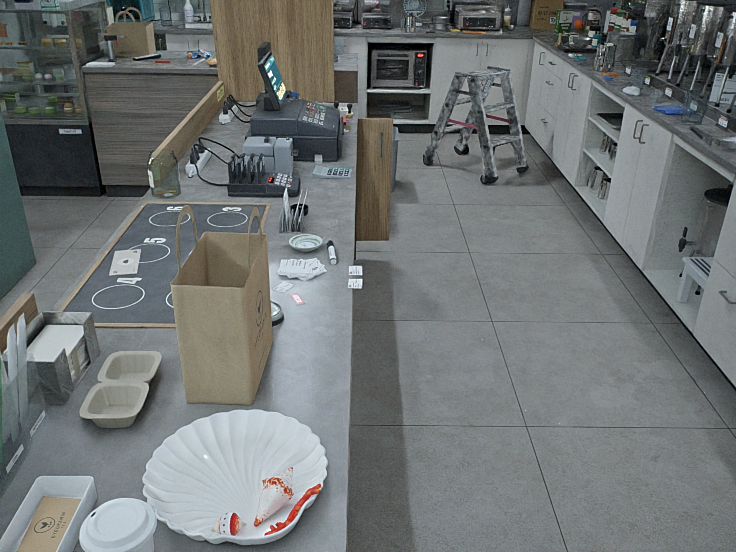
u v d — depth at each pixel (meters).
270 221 2.142
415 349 3.153
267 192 2.322
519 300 3.583
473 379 2.951
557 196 4.984
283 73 3.496
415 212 4.665
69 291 1.719
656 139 3.518
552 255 4.083
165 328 1.569
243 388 1.302
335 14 6.304
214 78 4.442
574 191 5.085
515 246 4.190
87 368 1.418
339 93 4.461
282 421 1.236
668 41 4.171
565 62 5.096
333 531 1.050
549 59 5.529
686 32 4.094
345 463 1.183
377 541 2.166
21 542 1.001
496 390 2.883
